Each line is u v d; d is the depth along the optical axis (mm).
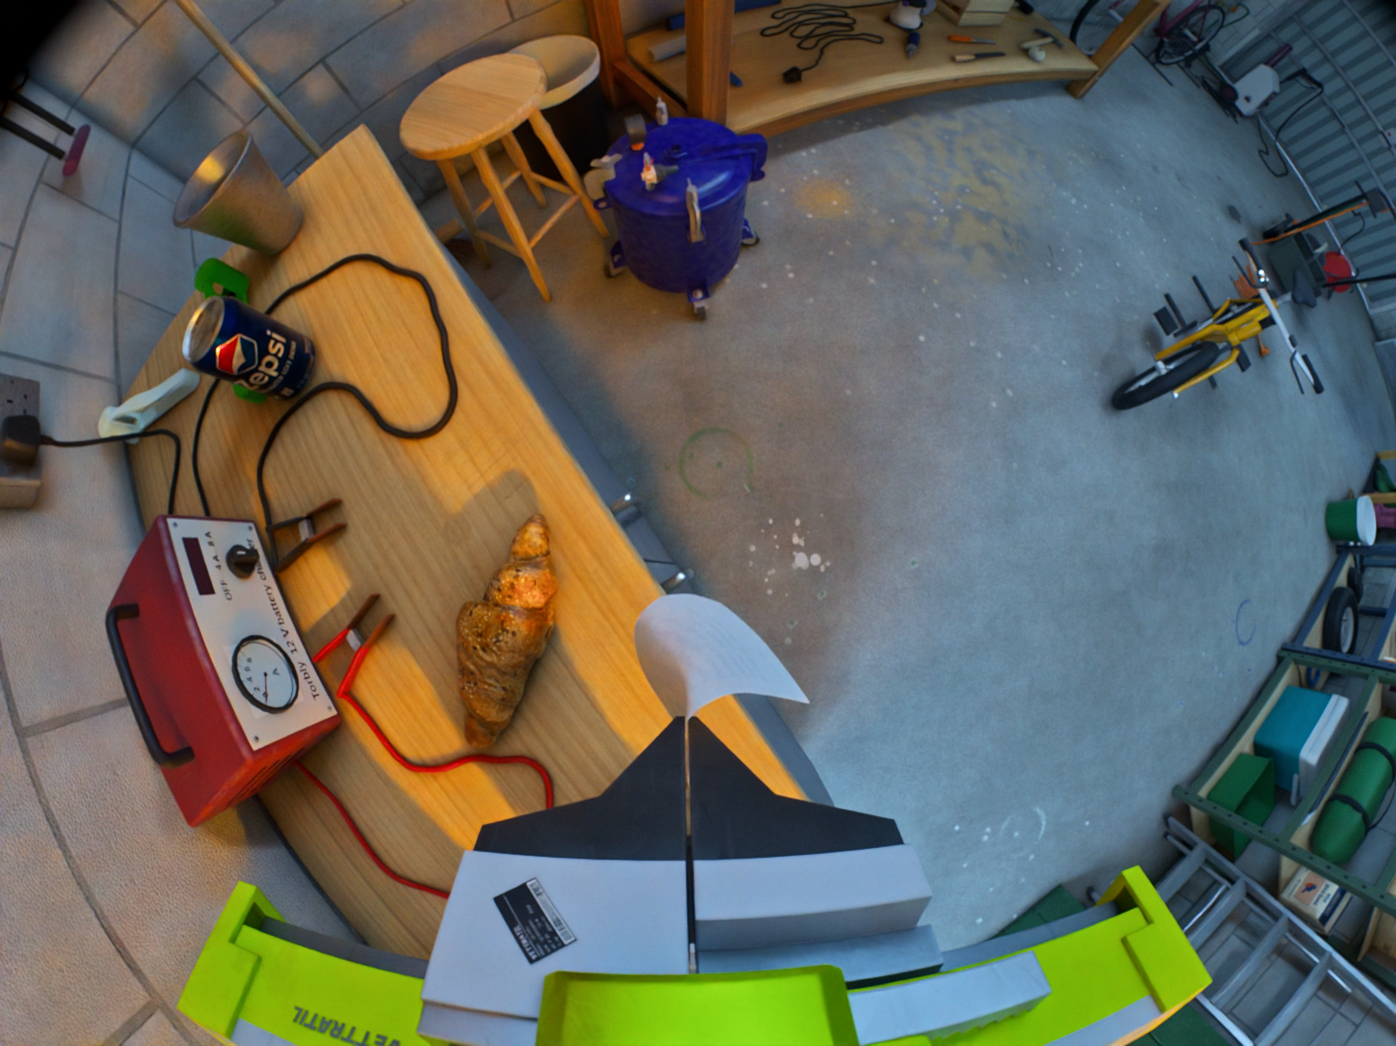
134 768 217
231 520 282
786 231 1157
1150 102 1103
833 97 900
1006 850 1379
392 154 820
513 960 57
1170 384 932
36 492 144
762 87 888
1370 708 855
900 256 1179
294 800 347
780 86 889
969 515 1264
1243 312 932
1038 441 1254
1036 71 910
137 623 207
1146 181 1164
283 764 299
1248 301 908
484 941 59
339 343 310
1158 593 1326
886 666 1292
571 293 1147
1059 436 1256
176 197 369
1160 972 57
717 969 69
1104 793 1386
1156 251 1202
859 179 1145
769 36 859
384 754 348
